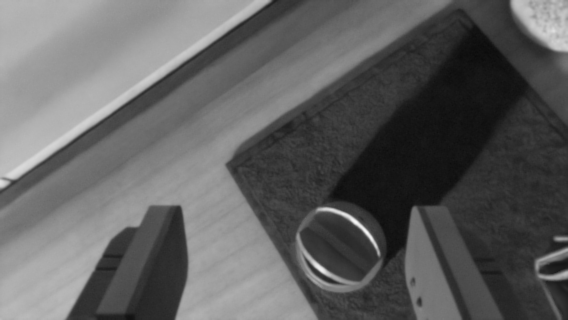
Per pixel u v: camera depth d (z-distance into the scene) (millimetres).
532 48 379
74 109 342
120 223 427
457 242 98
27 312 429
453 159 370
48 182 397
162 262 100
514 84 372
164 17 312
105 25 291
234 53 383
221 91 423
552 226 345
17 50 272
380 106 392
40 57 285
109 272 98
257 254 394
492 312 81
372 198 378
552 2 350
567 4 346
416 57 394
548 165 355
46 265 435
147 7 297
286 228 388
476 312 81
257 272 391
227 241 402
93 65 314
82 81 322
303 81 417
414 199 370
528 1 361
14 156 351
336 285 353
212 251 403
